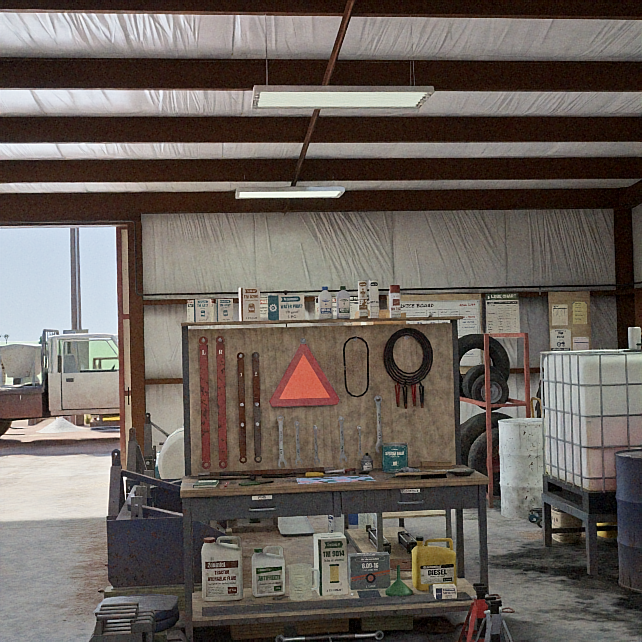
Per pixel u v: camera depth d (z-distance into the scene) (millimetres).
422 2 7062
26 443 17212
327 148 10846
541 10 7160
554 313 13336
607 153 11495
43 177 11209
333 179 11510
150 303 12747
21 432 19253
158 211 12784
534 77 8724
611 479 7048
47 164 11218
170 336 12960
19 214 12654
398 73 8587
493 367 10575
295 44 7929
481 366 10558
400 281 13337
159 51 7980
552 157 11826
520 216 13542
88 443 16946
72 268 20671
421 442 6150
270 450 6043
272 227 13147
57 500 10885
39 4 6759
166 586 6376
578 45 8171
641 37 8038
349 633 5624
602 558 7017
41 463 14261
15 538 8822
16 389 16350
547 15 7089
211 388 6011
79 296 20705
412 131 10146
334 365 6099
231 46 7934
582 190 13432
